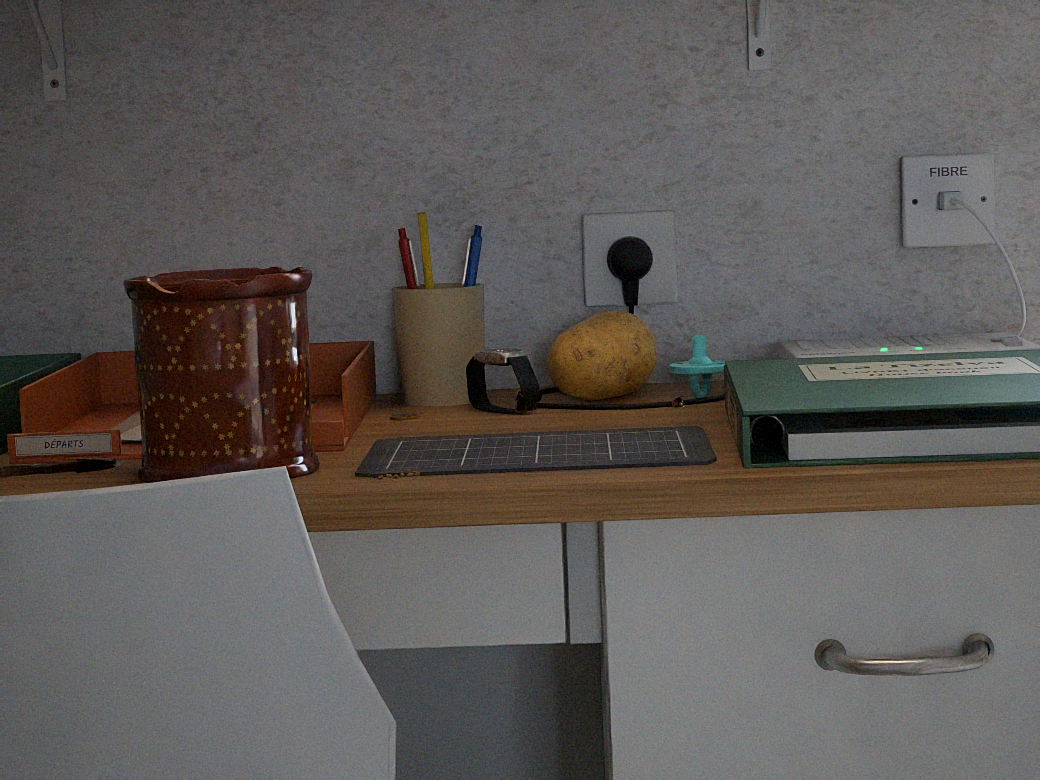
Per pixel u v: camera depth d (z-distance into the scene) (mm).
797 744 1409
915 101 1886
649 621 1401
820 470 1373
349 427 1605
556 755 1885
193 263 1917
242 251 1915
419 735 1886
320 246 1913
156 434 1428
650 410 1713
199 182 1909
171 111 1902
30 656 1100
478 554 1419
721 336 1914
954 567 1393
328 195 1907
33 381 1715
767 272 1906
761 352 1915
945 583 1394
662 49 1886
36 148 1908
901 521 1390
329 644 1134
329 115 1899
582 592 1441
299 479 1429
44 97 1897
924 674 1357
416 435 1623
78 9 1893
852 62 1884
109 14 1893
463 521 1366
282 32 1892
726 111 1891
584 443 1522
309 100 1898
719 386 1857
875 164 1893
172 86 1899
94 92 1902
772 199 1899
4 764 1114
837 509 1360
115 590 1097
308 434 1457
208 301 1400
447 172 1903
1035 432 1390
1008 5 1875
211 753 1128
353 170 1904
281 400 1427
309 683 1134
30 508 1078
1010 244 1899
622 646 1404
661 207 1902
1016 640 1397
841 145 1892
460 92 1894
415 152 1901
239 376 1408
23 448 1558
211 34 1893
